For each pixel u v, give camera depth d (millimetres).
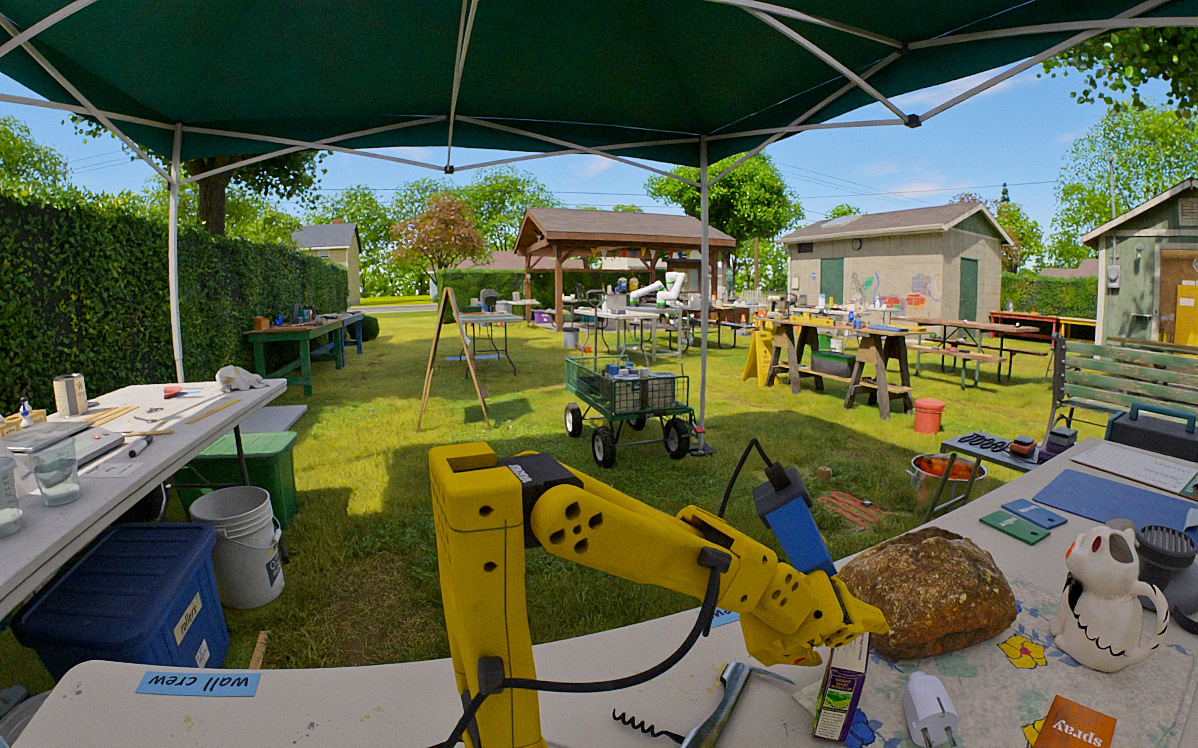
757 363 5192
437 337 3673
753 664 365
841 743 264
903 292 10499
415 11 1670
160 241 2621
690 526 234
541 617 1421
